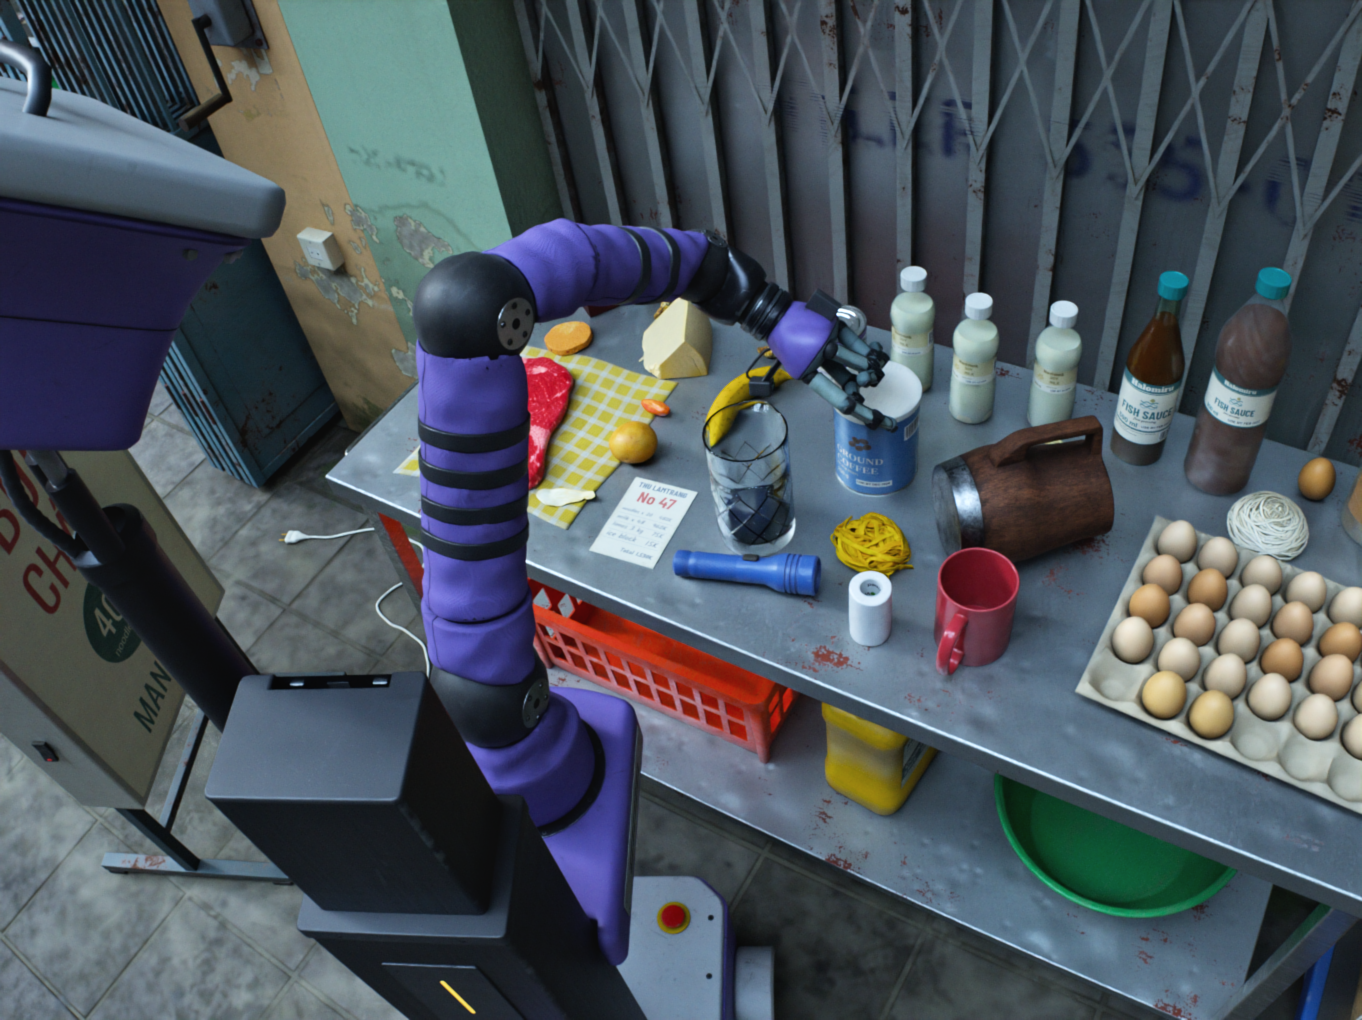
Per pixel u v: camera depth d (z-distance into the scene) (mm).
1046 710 1037
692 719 1672
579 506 1307
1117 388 1508
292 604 2296
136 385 580
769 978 1492
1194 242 1276
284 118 1864
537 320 860
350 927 759
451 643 928
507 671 952
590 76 1579
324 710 665
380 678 687
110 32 1851
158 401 2877
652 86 1546
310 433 2599
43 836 1965
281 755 646
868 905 1689
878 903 1689
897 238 1504
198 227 478
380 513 1466
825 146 1483
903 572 1176
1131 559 1144
